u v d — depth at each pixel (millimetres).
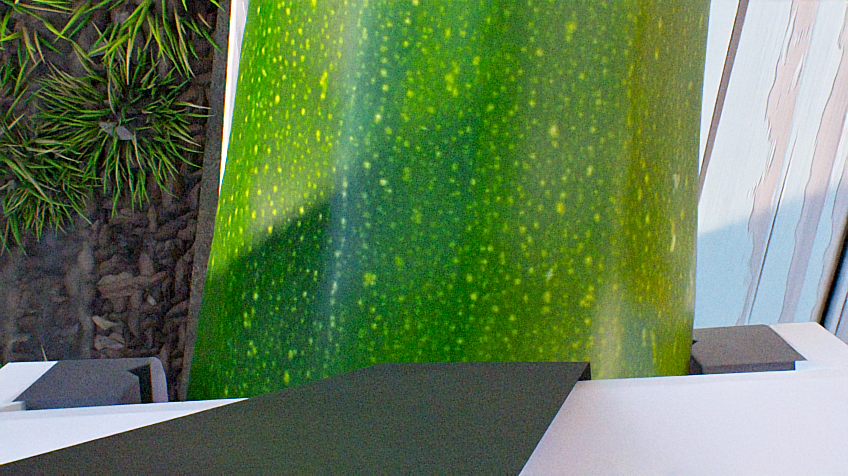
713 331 122
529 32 92
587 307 97
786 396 69
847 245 387
